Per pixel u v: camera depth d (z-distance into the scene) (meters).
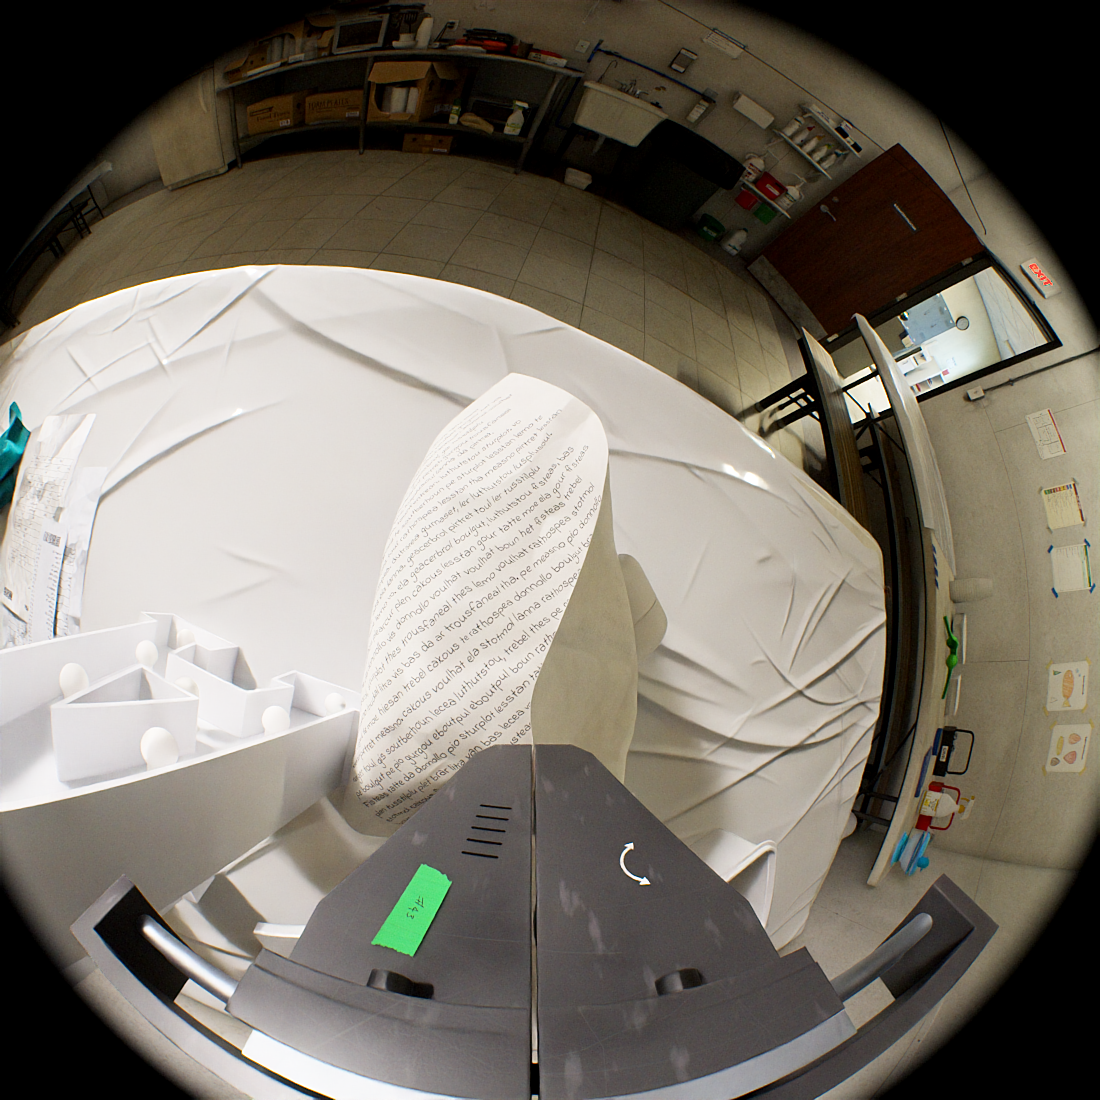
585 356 0.264
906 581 1.193
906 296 0.962
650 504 0.271
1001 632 0.637
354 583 0.200
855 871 0.747
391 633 0.134
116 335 0.114
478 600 0.138
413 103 0.596
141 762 0.053
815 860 0.335
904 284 0.886
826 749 0.339
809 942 0.466
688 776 0.261
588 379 0.265
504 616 0.137
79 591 0.115
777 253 1.532
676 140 0.816
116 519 0.136
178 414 0.158
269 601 0.181
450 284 0.224
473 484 0.156
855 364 1.984
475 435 0.168
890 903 0.452
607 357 0.271
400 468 0.215
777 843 0.300
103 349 0.109
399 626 0.134
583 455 0.138
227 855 0.060
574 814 0.062
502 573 0.143
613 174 1.239
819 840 0.337
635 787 0.244
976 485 0.810
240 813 0.070
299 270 0.181
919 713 0.647
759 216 1.319
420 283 0.215
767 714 0.298
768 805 0.294
